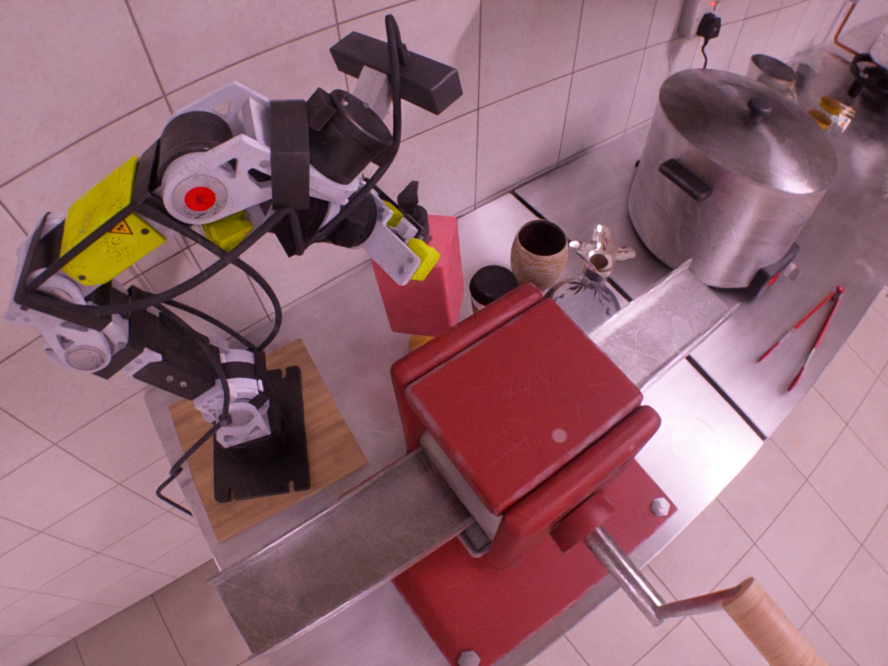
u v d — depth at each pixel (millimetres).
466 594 575
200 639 1219
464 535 526
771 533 1325
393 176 752
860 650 1114
